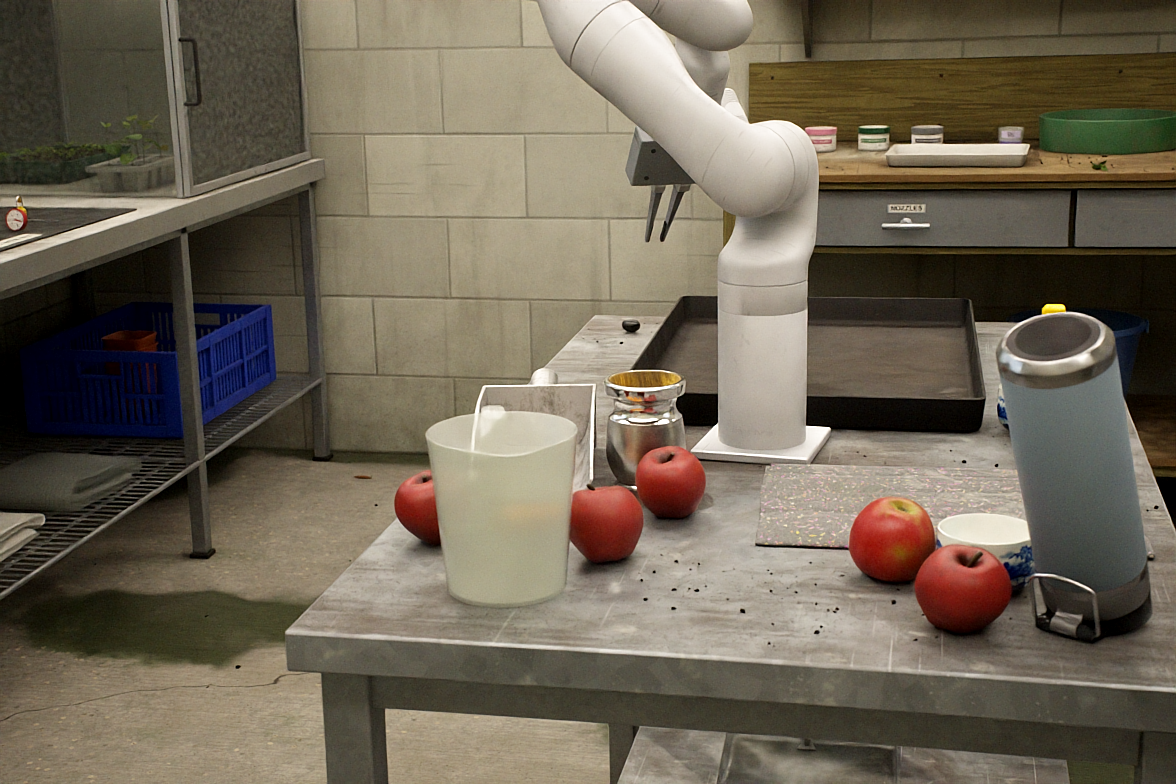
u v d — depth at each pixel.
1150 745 1.241
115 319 4.627
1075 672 1.238
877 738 1.294
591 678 1.300
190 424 3.969
